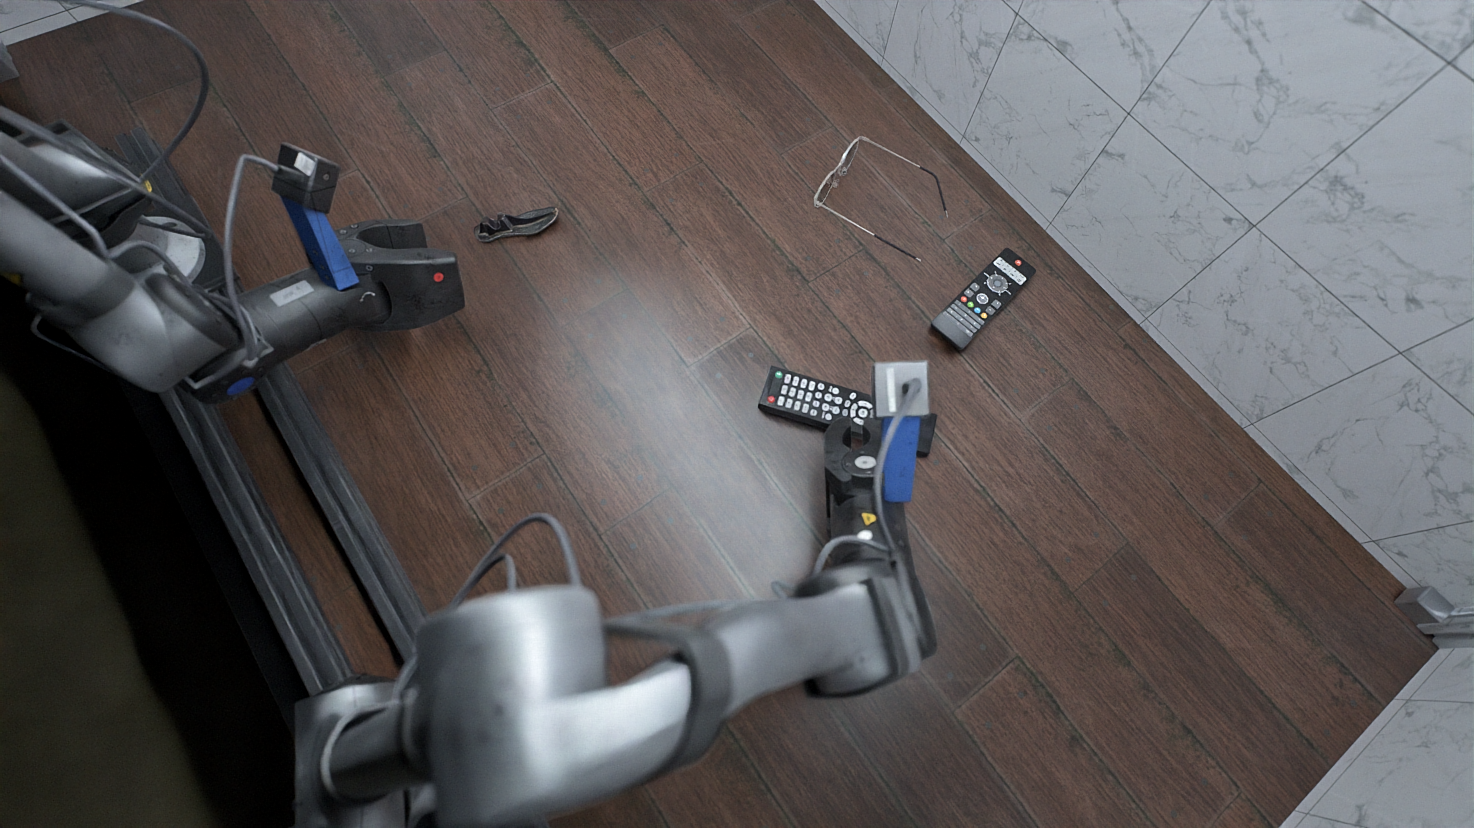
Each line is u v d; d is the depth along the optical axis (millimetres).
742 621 267
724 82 912
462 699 213
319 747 444
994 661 670
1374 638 705
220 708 1314
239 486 649
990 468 742
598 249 805
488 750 207
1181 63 618
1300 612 709
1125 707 663
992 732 647
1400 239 557
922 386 491
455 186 823
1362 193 561
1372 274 587
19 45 849
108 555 1399
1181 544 726
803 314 793
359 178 818
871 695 651
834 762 628
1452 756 580
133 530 1419
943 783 628
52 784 1255
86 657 1331
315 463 667
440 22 915
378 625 642
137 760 1276
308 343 608
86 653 1333
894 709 648
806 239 830
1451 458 619
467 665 216
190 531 1426
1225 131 619
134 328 458
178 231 644
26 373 1522
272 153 821
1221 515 741
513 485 699
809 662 300
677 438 729
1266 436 761
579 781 211
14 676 1312
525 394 735
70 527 1413
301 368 727
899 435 505
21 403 1497
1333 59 529
